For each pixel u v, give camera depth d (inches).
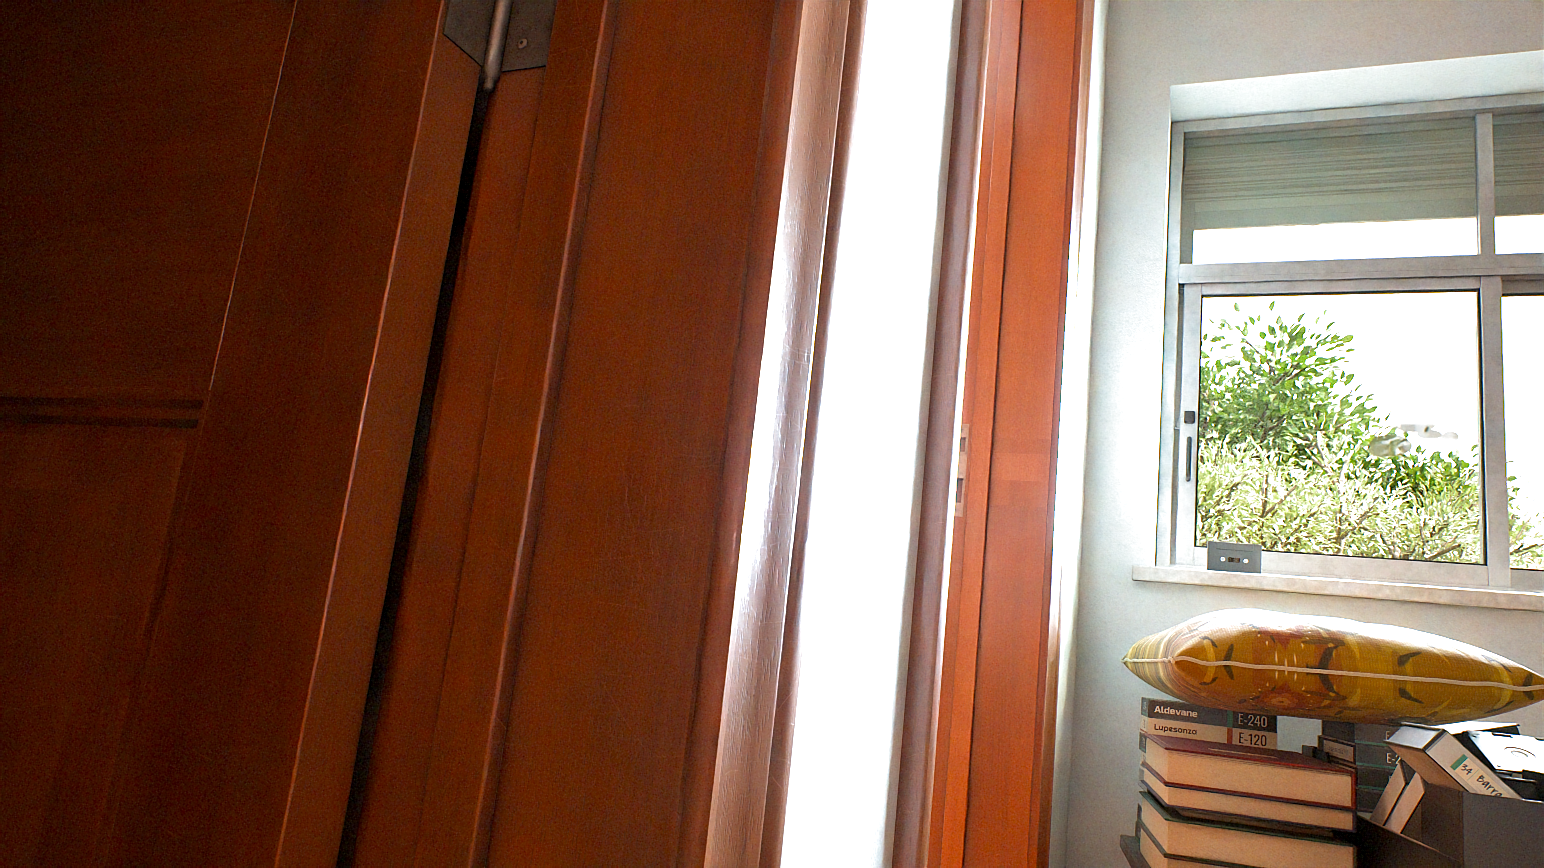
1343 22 84.21
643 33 20.48
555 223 19.63
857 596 25.56
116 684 20.22
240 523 19.35
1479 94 84.77
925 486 31.58
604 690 17.58
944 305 32.66
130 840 18.64
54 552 21.51
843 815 25.01
